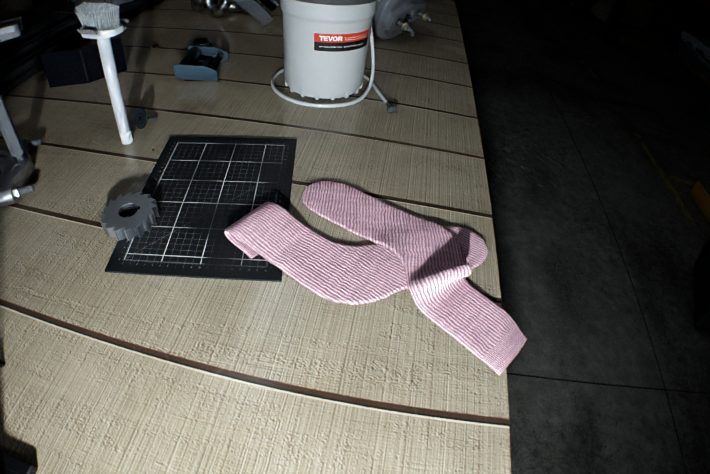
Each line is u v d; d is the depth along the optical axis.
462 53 1.114
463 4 4.566
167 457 0.327
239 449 0.343
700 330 1.379
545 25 4.411
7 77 0.769
